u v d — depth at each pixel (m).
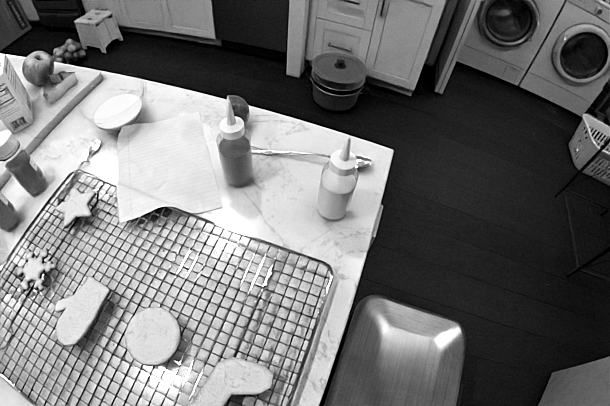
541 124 2.131
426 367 0.581
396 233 1.504
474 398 1.101
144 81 0.587
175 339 0.317
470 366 1.175
